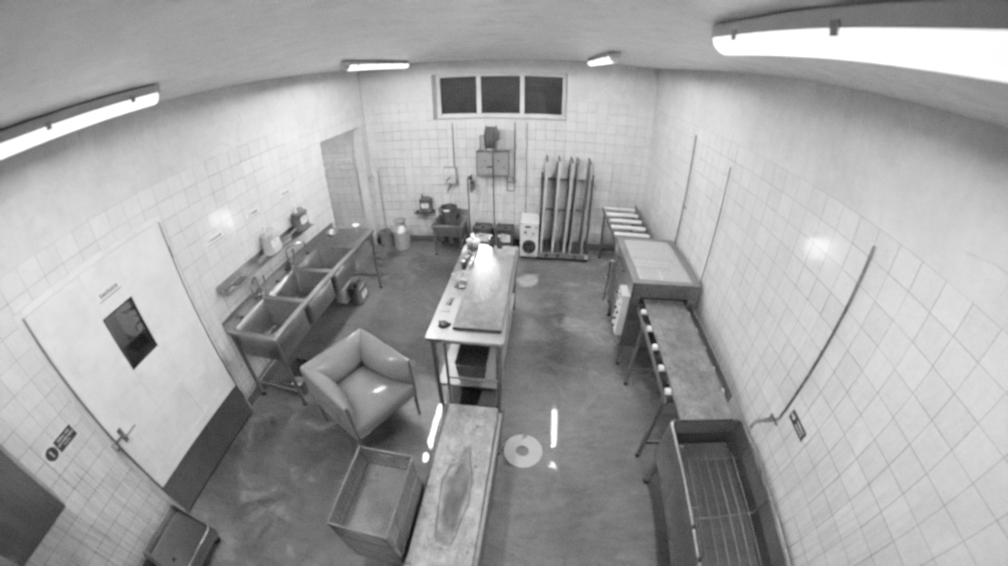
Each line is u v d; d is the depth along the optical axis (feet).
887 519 2.520
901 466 2.588
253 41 2.926
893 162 3.108
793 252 5.913
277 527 7.321
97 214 5.024
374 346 10.046
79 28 0.816
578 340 13.587
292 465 8.985
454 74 16.474
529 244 18.405
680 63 8.575
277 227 11.852
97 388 4.954
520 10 3.143
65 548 3.265
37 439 3.360
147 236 6.394
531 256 18.839
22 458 2.941
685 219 12.039
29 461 3.074
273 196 11.425
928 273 2.609
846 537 3.144
